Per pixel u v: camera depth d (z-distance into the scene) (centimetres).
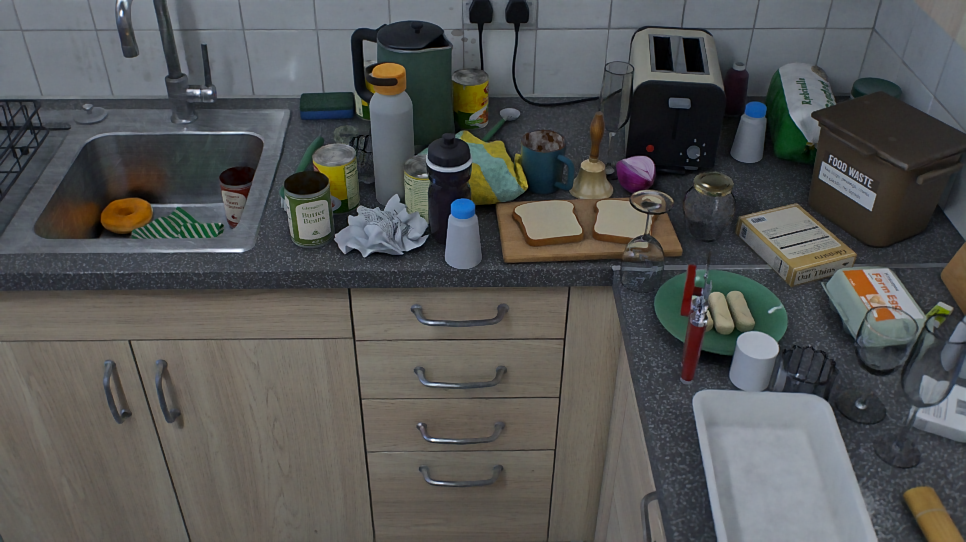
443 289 158.0
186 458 183.2
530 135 168.3
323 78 196.1
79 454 181.9
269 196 167.4
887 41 185.4
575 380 172.0
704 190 150.7
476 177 165.2
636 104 166.7
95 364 167.1
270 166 174.9
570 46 192.7
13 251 153.3
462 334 164.4
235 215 185.0
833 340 137.5
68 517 193.8
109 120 189.0
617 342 166.3
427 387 172.4
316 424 177.9
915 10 174.0
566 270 151.1
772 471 117.2
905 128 151.6
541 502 193.9
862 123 152.8
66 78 194.9
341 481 188.5
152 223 184.9
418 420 177.8
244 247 154.4
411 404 175.1
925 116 154.9
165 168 189.6
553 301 160.1
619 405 168.5
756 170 175.6
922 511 109.9
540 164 164.1
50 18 186.8
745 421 122.9
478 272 151.0
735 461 118.5
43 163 176.8
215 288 152.0
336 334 163.8
